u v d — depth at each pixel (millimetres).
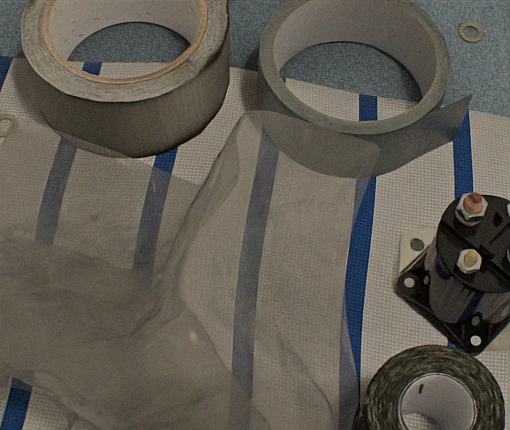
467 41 537
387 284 464
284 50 510
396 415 380
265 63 472
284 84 466
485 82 524
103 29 531
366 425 380
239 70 519
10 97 506
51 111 477
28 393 431
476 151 501
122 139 475
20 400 429
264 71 470
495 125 509
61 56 460
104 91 451
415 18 490
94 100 448
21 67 515
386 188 488
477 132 507
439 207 484
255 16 539
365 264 468
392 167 488
